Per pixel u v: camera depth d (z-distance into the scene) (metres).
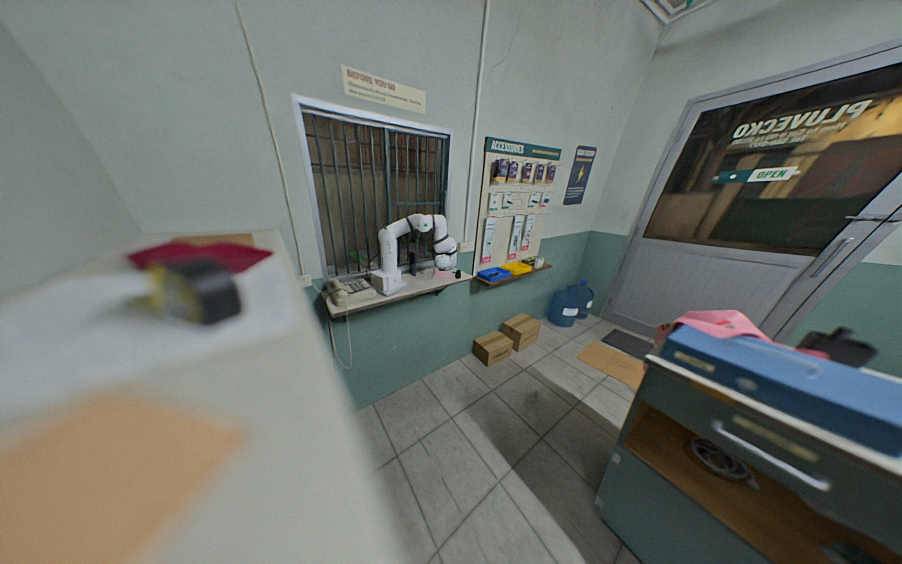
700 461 0.979
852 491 0.660
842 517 0.680
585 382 1.928
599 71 1.901
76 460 0.173
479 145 1.480
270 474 0.188
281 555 0.154
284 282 0.494
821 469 0.676
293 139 0.957
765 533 0.837
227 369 0.281
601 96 2.024
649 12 1.989
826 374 0.733
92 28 0.711
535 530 1.139
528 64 1.497
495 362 2.067
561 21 1.538
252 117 0.880
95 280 0.481
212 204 0.892
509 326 2.228
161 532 0.164
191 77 0.793
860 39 1.686
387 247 1.144
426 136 1.297
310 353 0.306
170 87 0.780
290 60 0.893
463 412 1.624
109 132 0.755
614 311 2.746
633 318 2.620
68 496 0.163
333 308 1.047
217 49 0.805
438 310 1.753
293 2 0.865
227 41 0.811
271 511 0.170
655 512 0.960
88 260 0.598
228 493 0.180
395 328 1.571
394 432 1.485
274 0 0.842
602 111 2.105
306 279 1.128
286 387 0.258
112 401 0.196
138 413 0.195
